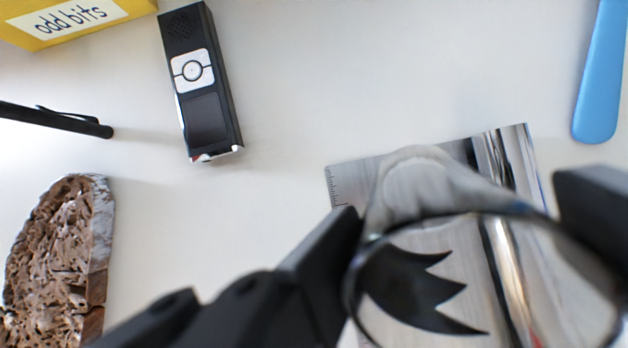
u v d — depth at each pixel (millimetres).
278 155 150
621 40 126
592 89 128
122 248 157
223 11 158
